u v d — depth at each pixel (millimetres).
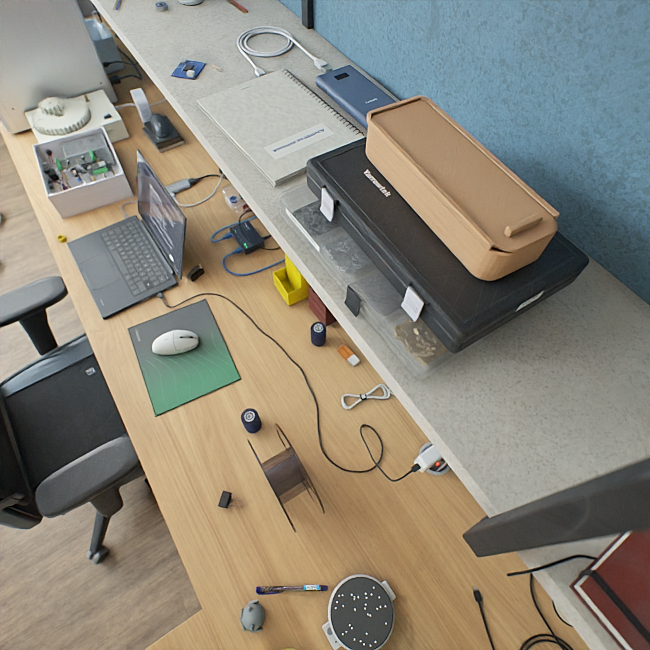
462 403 404
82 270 1213
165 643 794
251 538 886
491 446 384
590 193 467
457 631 812
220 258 1262
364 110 610
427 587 848
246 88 644
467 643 803
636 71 379
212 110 614
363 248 448
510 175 399
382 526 903
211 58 700
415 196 421
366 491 938
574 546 344
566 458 380
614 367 427
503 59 480
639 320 456
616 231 462
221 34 740
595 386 416
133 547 1563
